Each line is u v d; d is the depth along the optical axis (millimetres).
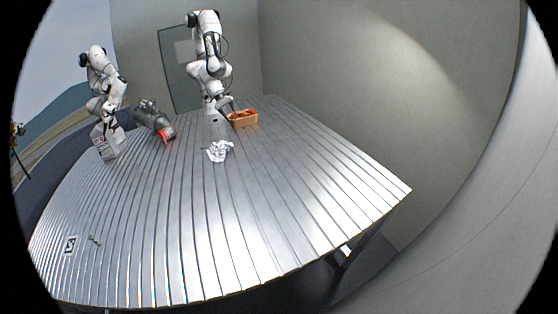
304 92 1757
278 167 596
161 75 2074
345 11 877
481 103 381
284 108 1093
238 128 858
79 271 143
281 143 719
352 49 980
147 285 214
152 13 1452
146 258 271
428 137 692
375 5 667
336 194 473
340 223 390
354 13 824
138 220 362
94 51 408
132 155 669
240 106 1163
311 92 1633
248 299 807
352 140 1290
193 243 336
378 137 1033
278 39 1906
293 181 526
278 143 720
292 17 1456
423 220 787
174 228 364
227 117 855
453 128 545
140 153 684
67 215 269
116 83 505
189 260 296
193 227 383
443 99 557
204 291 248
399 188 472
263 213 426
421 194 791
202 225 384
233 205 447
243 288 266
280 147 693
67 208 295
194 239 352
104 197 409
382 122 968
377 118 997
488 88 330
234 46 2418
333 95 1342
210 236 370
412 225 874
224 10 1990
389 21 648
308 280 929
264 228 387
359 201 444
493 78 293
